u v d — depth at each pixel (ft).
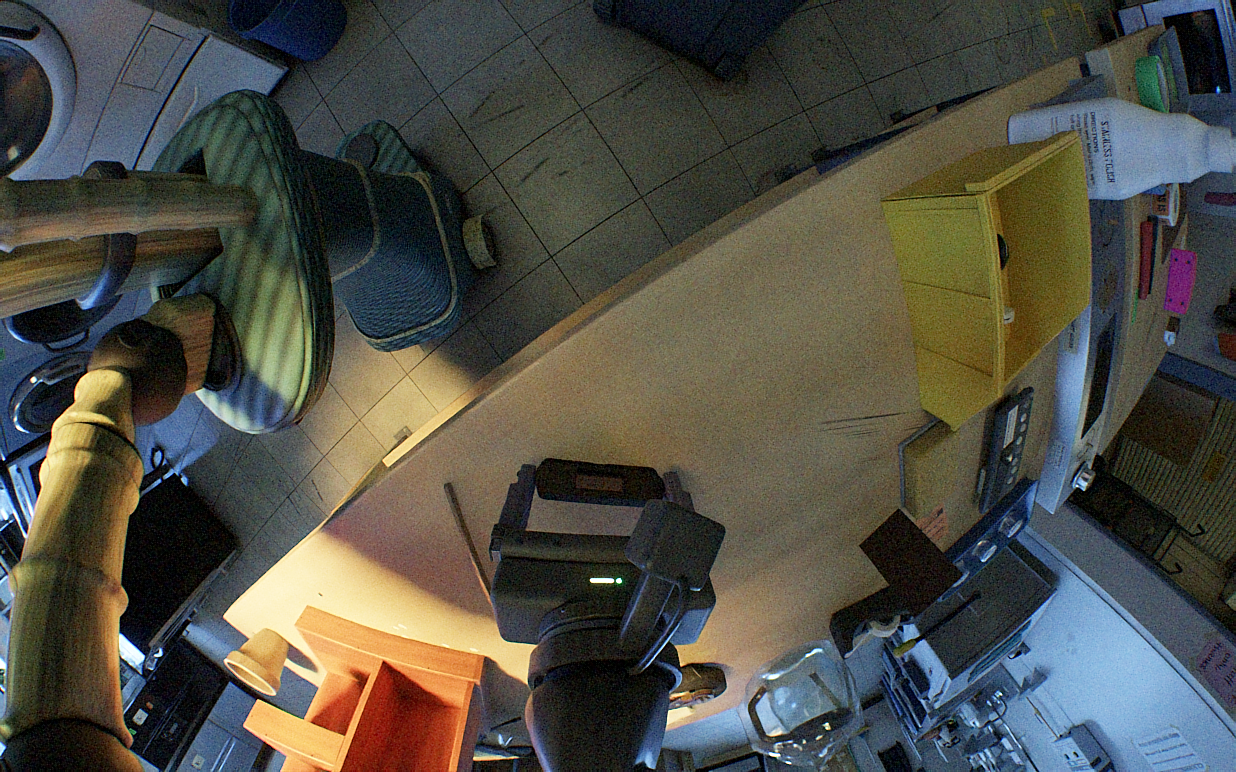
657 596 0.364
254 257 0.817
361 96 2.434
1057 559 2.399
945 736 5.794
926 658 3.244
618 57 2.613
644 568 0.320
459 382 3.720
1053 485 1.217
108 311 1.705
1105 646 1.486
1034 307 0.732
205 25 0.939
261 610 1.191
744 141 3.008
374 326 2.528
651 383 0.860
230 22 1.152
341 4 1.862
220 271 0.806
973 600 3.004
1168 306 0.782
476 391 3.091
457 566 1.054
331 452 3.910
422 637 1.232
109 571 0.247
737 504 1.032
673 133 2.953
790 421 0.937
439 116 2.667
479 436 0.877
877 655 8.200
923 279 0.717
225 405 0.996
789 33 2.524
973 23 2.205
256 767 6.438
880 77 2.687
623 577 0.517
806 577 1.235
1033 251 0.653
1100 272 0.662
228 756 5.228
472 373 3.696
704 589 0.506
